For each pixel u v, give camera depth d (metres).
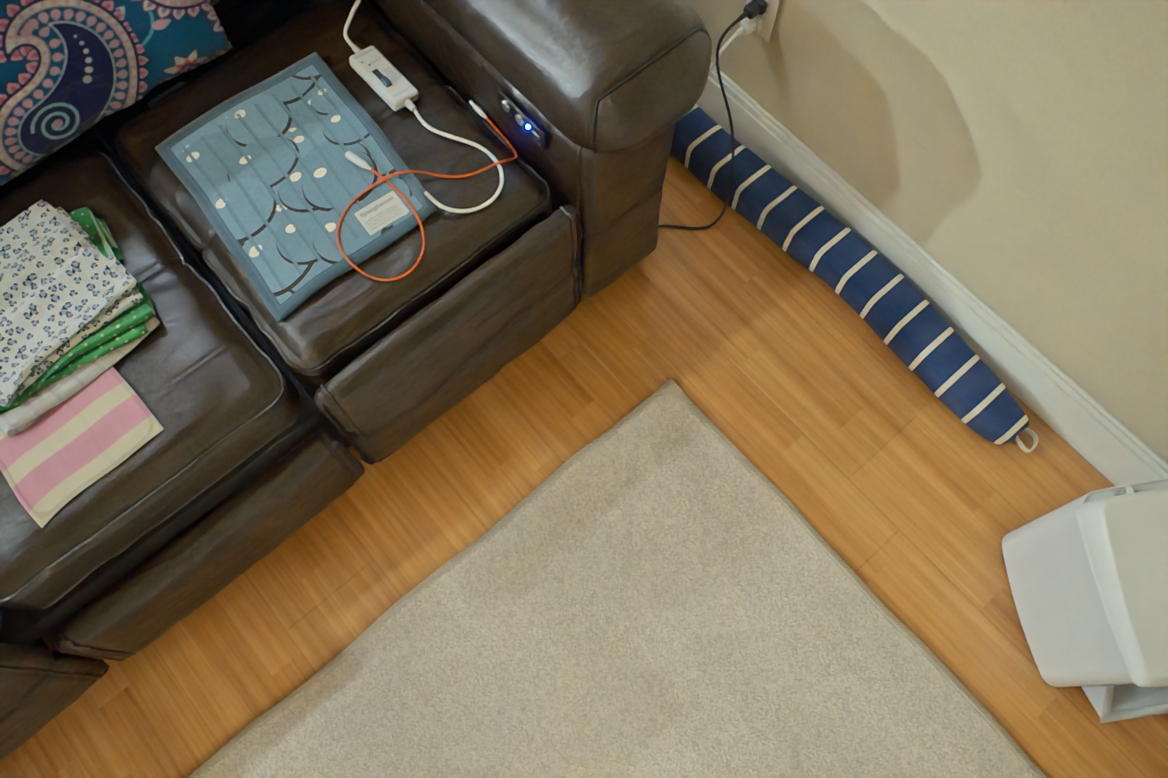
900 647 1.562
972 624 1.585
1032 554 1.512
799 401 1.736
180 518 1.373
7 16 1.218
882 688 1.541
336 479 1.520
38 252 1.307
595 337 1.785
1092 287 1.426
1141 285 1.347
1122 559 1.279
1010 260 1.533
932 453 1.698
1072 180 1.324
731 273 1.835
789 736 1.516
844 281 1.759
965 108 1.398
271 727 1.519
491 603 1.594
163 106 1.463
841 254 1.762
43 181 1.410
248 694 1.548
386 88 1.432
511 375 1.757
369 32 1.516
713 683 1.546
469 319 1.391
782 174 1.883
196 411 1.273
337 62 1.487
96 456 1.241
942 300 1.727
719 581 1.608
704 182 1.898
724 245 1.858
